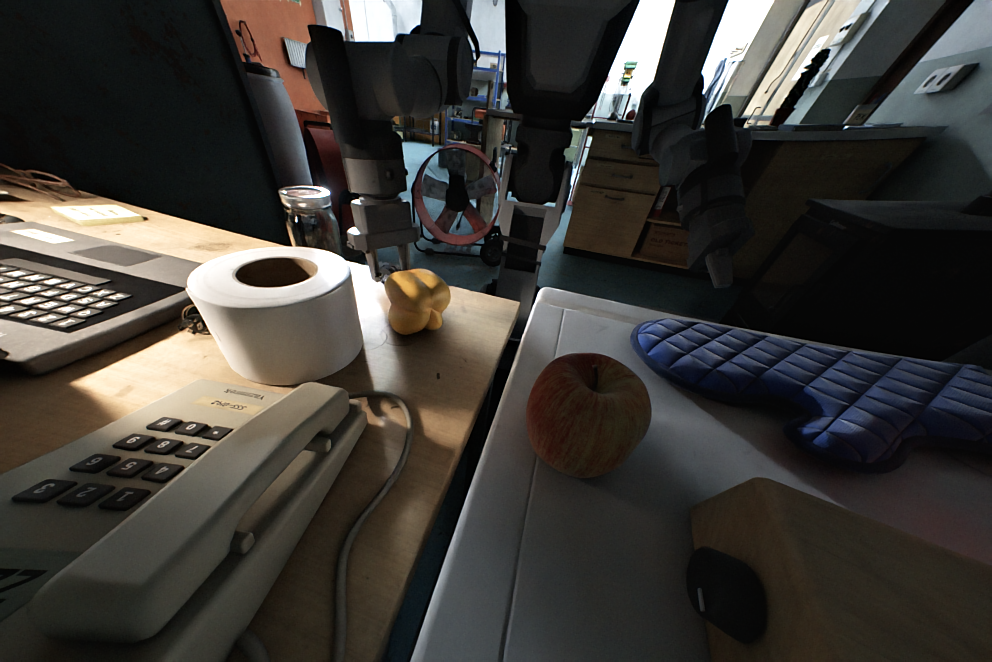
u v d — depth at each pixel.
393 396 0.363
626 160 2.363
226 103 1.351
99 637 0.159
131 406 0.332
